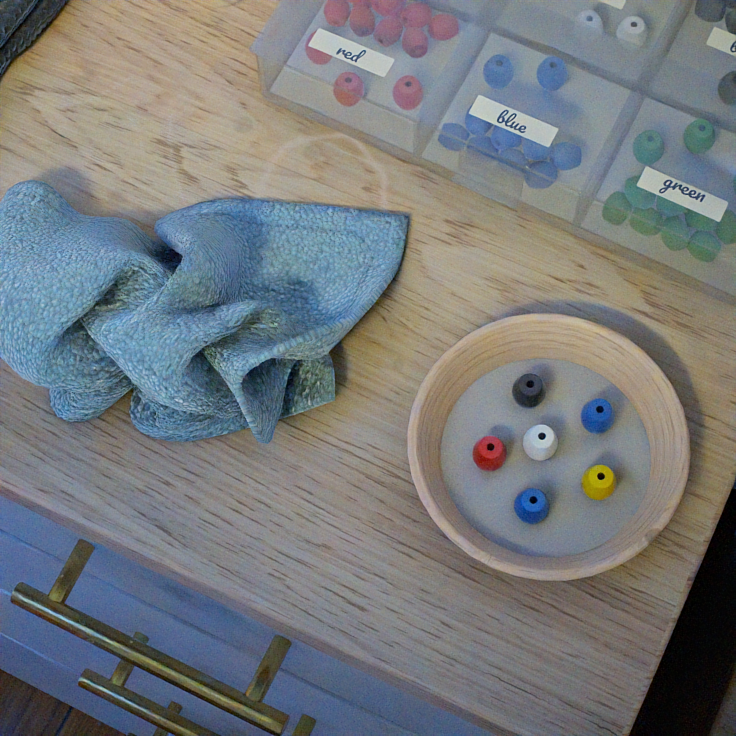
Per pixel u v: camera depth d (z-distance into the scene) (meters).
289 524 0.730
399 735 0.874
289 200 0.800
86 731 1.561
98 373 0.721
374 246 0.779
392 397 0.751
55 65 0.846
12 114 0.836
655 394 0.721
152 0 0.858
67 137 0.827
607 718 0.680
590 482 0.705
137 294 0.727
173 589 0.832
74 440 0.757
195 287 0.722
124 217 0.804
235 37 0.843
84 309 0.709
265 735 1.083
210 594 0.734
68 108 0.834
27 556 0.948
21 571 1.000
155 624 0.935
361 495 0.733
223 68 0.836
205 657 0.948
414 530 0.724
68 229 0.768
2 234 0.753
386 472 0.736
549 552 0.708
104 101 0.834
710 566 1.569
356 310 0.746
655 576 0.704
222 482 0.742
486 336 0.737
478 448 0.717
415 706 0.796
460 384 0.741
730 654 0.987
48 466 0.753
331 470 0.739
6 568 1.016
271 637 0.818
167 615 0.900
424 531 0.723
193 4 0.854
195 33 0.846
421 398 0.726
